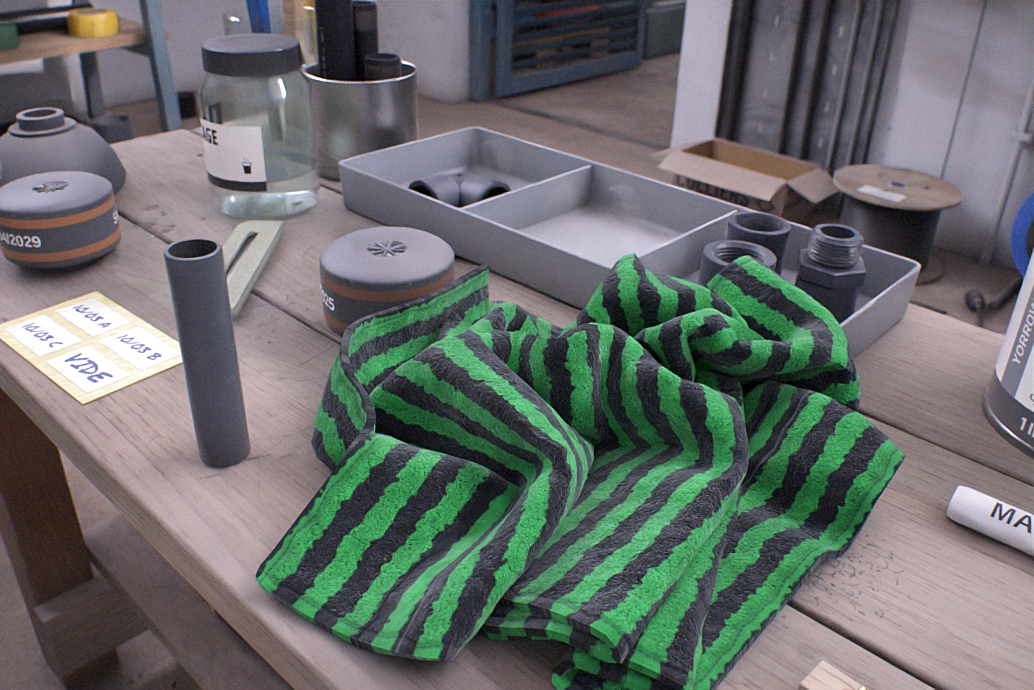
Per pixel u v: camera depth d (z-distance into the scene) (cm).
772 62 220.1
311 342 54.0
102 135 235.9
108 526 92.7
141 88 298.7
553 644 34.2
